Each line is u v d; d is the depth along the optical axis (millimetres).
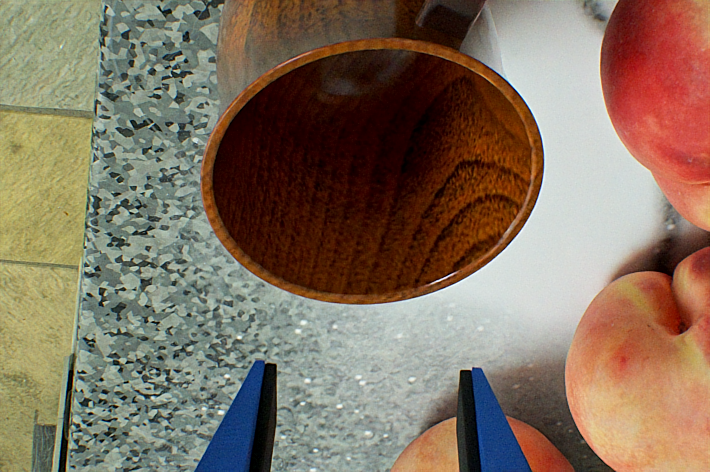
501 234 383
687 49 381
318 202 410
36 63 1521
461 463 224
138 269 505
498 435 212
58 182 1635
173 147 469
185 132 465
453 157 410
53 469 1378
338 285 394
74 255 1714
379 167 425
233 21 382
